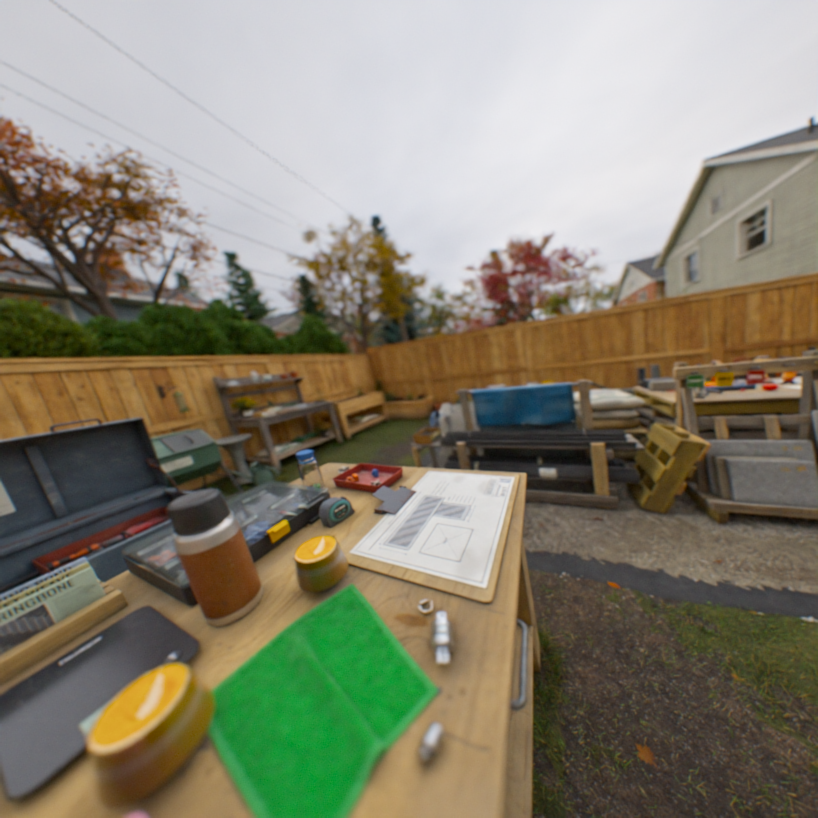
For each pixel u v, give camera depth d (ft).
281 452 10.657
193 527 1.325
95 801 0.837
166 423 8.860
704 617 3.185
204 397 9.995
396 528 2.045
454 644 1.171
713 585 3.566
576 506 5.739
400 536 1.941
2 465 4.300
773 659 2.708
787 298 11.301
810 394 4.711
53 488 4.706
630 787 2.042
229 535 1.418
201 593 1.358
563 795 2.042
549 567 4.193
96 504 5.202
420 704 0.974
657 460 5.279
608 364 14.364
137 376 8.396
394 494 2.521
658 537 4.557
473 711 0.940
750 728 2.265
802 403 4.875
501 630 1.206
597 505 5.513
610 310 13.709
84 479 5.072
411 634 1.239
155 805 0.814
